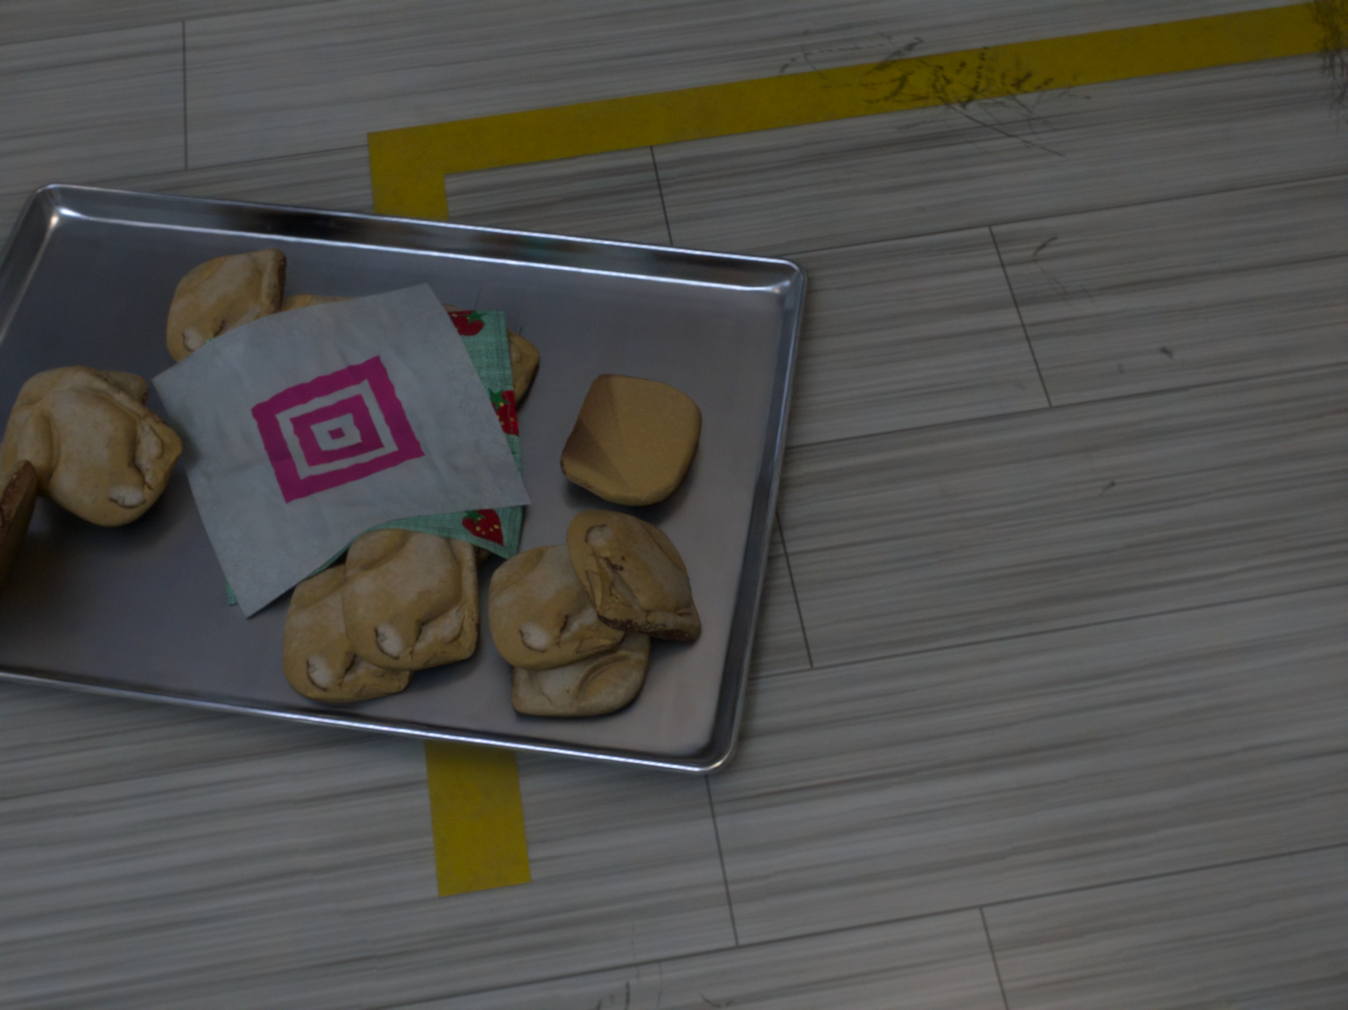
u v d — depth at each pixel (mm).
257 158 1236
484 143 1237
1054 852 948
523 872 950
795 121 1240
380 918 939
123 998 920
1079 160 1214
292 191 1219
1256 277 1155
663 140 1234
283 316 1120
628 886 944
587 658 994
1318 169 1203
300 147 1241
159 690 1010
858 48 1278
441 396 1096
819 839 956
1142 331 1134
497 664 1017
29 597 1050
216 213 1193
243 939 935
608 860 953
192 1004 917
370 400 1105
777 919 932
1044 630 1020
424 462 1068
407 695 1008
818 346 1134
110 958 931
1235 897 932
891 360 1127
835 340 1137
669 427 1075
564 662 976
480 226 1170
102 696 1014
